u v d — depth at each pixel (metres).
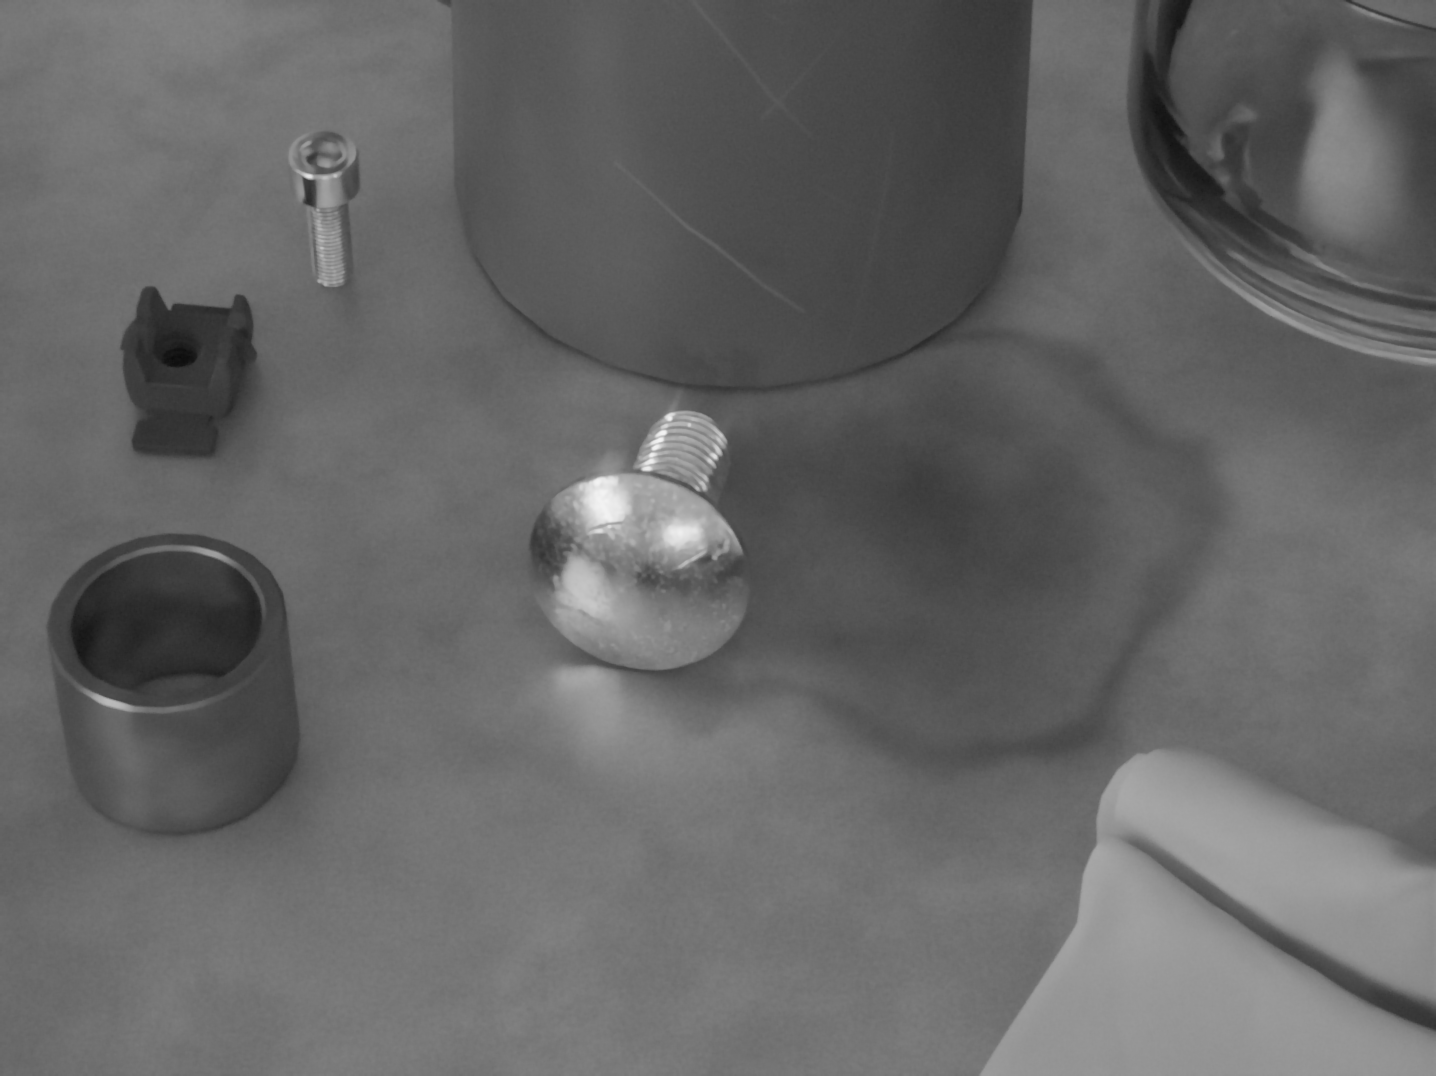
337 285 0.575
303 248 0.581
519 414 0.559
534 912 0.501
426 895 0.502
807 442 0.556
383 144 0.596
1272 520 0.547
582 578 0.517
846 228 0.542
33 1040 0.487
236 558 0.507
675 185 0.534
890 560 0.541
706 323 0.552
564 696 0.524
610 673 0.527
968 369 0.566
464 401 0.560
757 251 0.542
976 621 0.534
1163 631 0.533
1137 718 0.523
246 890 0.503
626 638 0.521
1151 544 0.543
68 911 0.500
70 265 0.578
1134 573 0.540
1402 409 0.561
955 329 0.571
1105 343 0.569
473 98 0.554
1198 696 0.525
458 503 0.547
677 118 0.526
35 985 0.493
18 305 0.573
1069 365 0.566
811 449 0.555
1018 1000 0.492
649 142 0.530
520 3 0.528
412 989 0.493
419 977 0.494
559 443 0.555
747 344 0.554
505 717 0.522
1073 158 0.595
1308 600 0.537
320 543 0.542
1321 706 0.524
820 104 0.525
